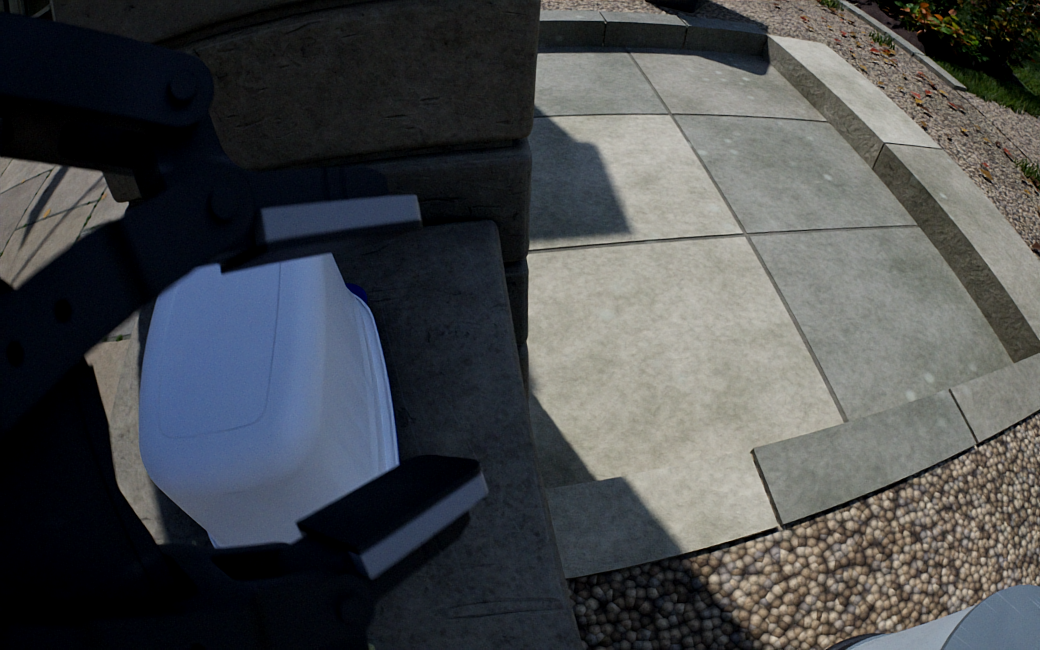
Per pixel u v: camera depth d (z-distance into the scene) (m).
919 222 1.367
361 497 0.093
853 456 0.740
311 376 0.142
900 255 1.263
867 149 1.545
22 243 0.867
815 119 1.704
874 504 0.698
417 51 0.239
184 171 0.057
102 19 0.142
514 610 0.179
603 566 0.600
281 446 0.123
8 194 1.000
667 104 1.600
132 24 0.156
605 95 1.591
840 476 0.716
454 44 0.243
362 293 0.255
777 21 2.178
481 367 0.253
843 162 1.533
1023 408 0.833
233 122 0.229
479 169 0.306
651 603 0.583
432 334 0.261
